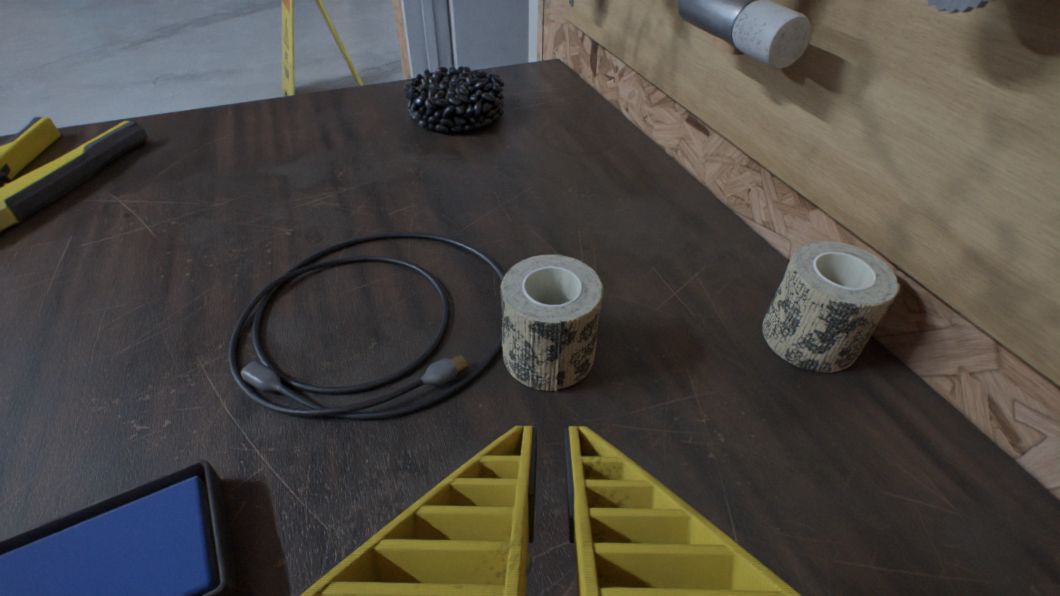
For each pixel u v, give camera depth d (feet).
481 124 1.566
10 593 0.644
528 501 0.362
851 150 0.920
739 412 0.886
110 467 0.813
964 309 0.808
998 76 0.696
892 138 0.848
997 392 0.843
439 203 1.317
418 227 1.247
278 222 1.259
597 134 1.574
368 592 0.265
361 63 9.562
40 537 0.705
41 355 0.969
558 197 1.338
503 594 0.263
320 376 0.937
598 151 1.502
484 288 1.099
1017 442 0.833
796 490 0.790
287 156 1.477
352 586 0.269
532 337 0.832
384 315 1.043
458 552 0.299
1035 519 0.760
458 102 1.517
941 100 0.767
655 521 0.330
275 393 0.911
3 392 0.911
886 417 0.880
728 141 1.278
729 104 1.170
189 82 8.948
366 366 0.953
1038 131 0.671
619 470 0.404
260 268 1.142
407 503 0.774
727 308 1.060
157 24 11.023
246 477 0.802
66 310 1.050
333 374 0.940
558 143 1.535
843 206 0.962
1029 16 0.652
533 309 0.823
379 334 1.008
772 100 1.055
